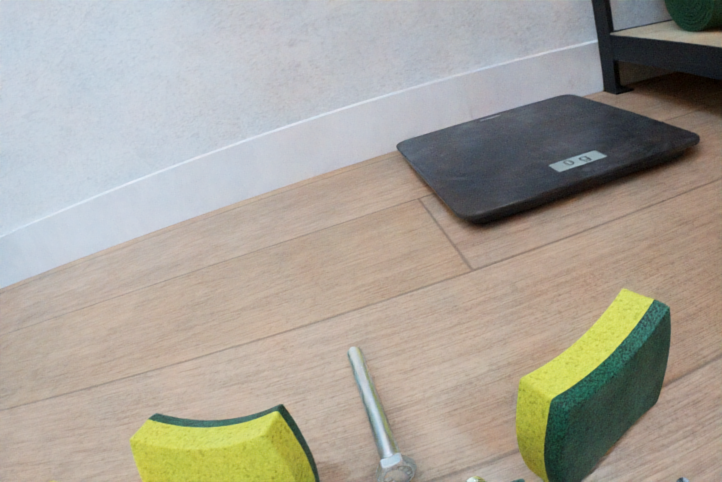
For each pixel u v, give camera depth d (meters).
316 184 0.704
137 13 0.609
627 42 0.635
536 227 0.425
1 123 0.631
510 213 0.448
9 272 0.719
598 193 0.446
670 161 0.461
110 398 0.365
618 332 0.199
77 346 0.462
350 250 0.488
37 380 0.419
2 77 0.604
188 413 0.327
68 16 0.590
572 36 0.717
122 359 0.417
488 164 0.527
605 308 0.304
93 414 0.350
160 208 0.721
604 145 0.487
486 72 0.711
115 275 0.614
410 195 0.570
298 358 0.355
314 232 0.552
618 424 0.200
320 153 0.726
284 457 0.198
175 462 0.208
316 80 0.693
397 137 0.734
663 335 0.199
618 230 0.380
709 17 0.532
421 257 0.437
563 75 0.729
